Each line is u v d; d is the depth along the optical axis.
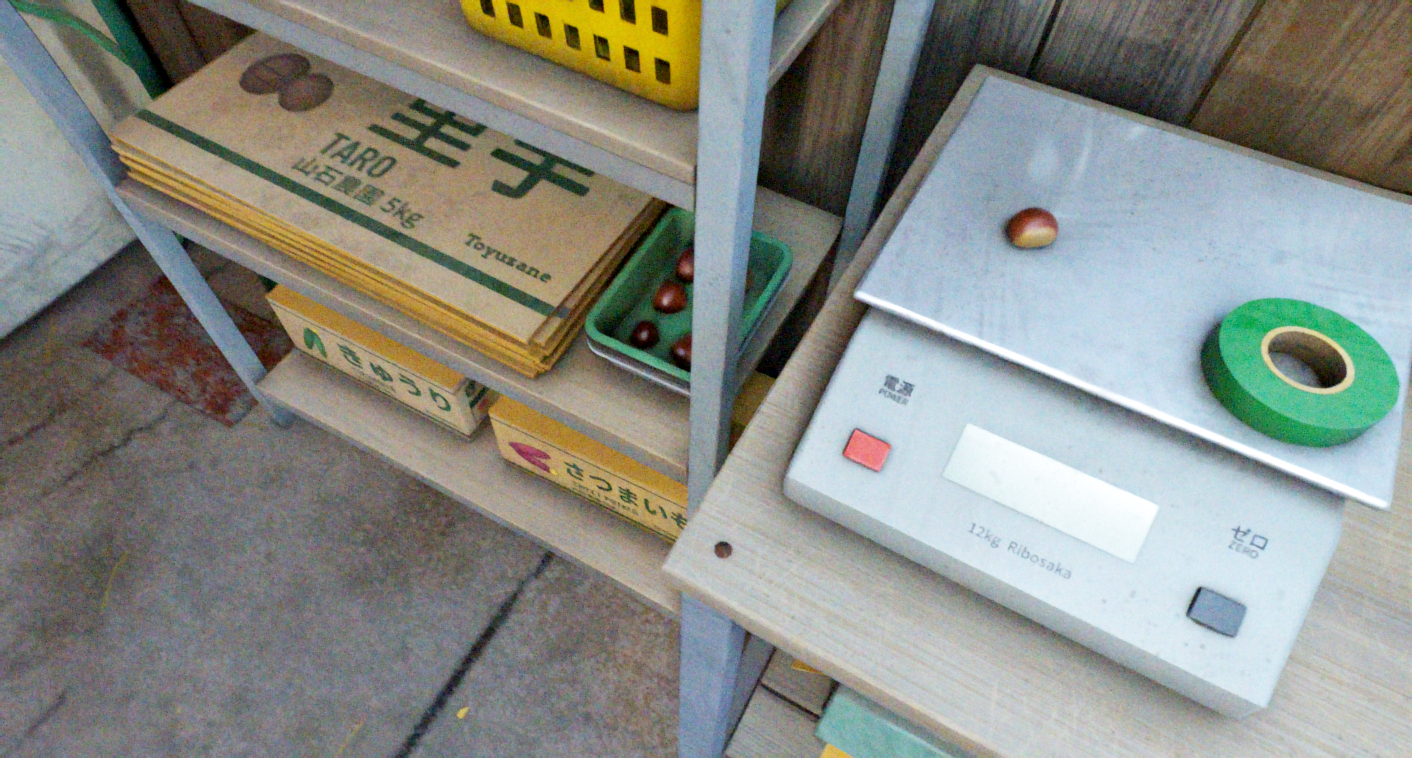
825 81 0.958
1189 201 0.599
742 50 0.460
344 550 1.408
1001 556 0.513
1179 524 0.498
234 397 1.562
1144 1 0.750
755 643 1.192
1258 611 0.483
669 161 0.549
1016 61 0.840
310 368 1.436
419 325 0.961
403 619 1.346
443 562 1.398
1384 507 0.475
